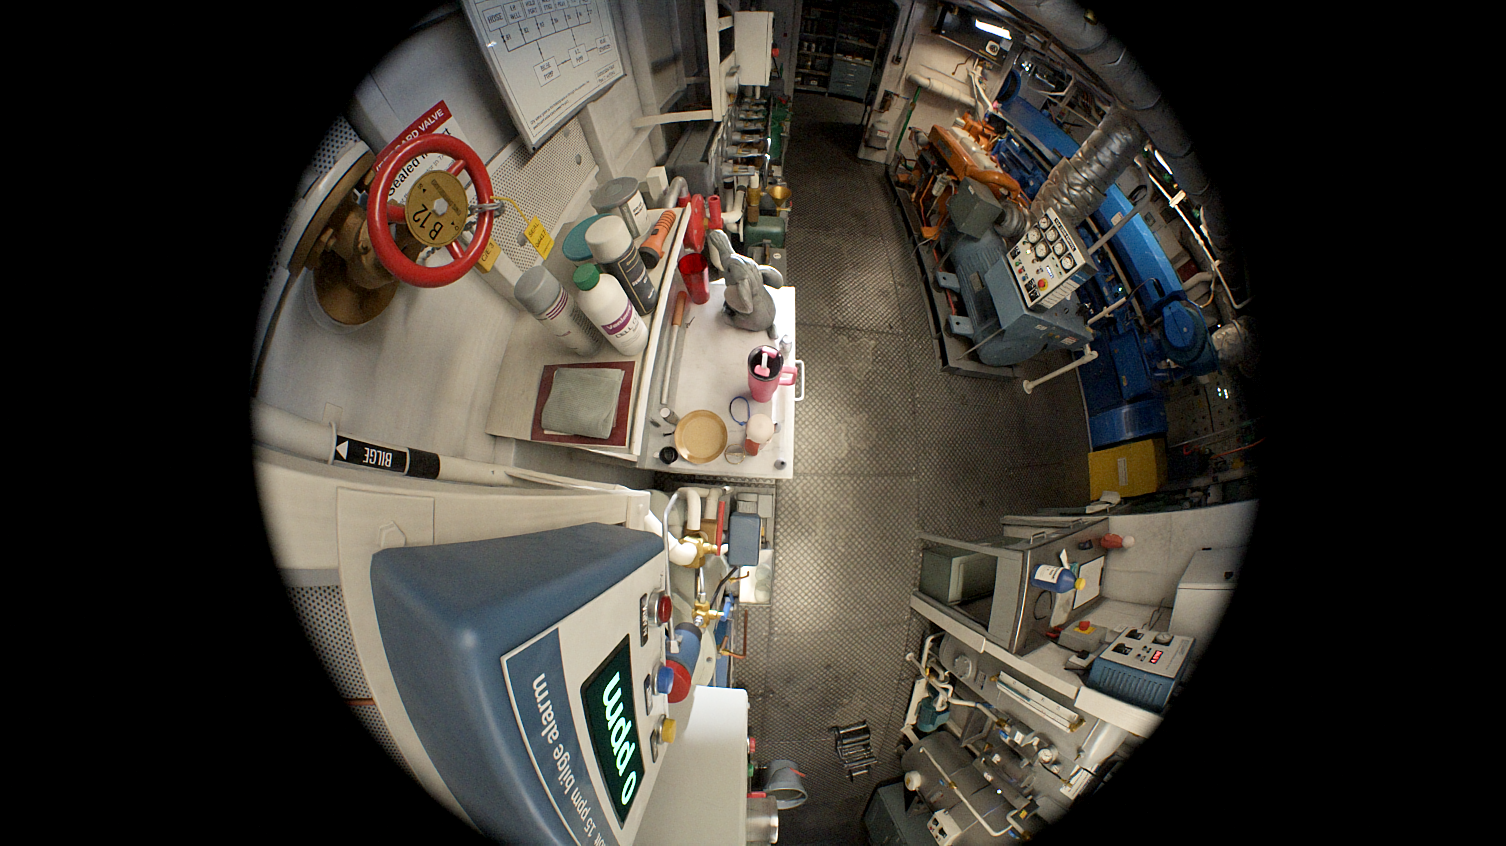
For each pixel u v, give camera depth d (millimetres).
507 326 480
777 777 847
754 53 665
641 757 86
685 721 205
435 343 293
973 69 1065
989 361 1599
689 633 290
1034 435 1715
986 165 1268
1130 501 1168
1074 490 1578
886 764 951
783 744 1072
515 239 420
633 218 508
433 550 56
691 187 873
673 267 544
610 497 268
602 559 120
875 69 2713
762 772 927
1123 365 1265
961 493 1591
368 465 110
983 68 1039
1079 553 660
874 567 1466
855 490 1595
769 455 769
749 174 876
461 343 356
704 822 66
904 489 1599
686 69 971
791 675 1260
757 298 746
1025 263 939
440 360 309
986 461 1653
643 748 94
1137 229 713
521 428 437
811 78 3081
